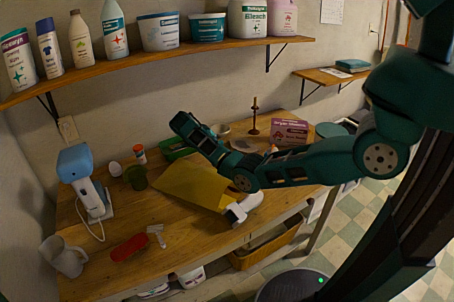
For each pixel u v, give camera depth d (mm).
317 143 452
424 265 332
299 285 1034
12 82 475
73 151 571
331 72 1277
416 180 398
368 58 1697
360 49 1564
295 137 969
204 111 1098
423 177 370
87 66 608
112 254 522
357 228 1566
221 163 602
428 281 1026
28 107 630
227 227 660
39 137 706
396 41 1893
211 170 814
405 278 373
